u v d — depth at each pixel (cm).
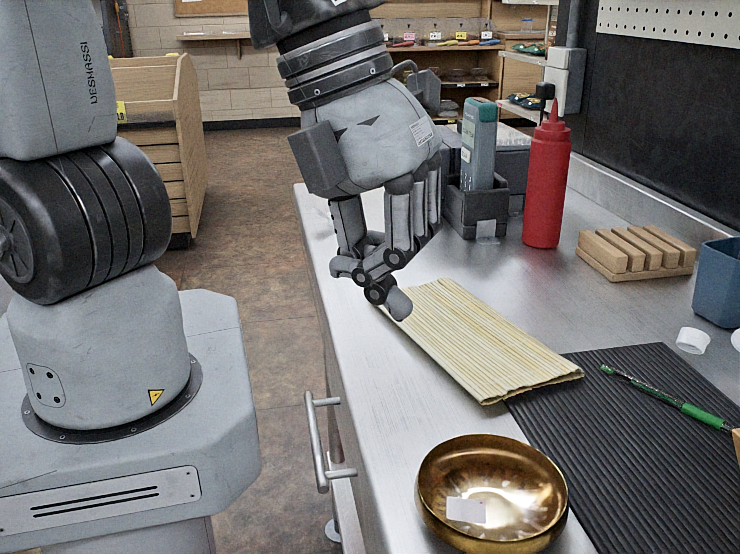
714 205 81.7
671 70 87.6
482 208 89.9
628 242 81.8
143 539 55.3
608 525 41.6
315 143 29.6
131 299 51.2
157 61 332.3
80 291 50.0
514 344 61.9
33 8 40.6
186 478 50.2
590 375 58.2
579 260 84.2
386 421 53.0
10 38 39.7
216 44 586.7
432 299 72.3
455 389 57.1
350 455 69.2
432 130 33.0
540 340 65.0
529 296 74.4
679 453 48.0
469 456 47.6
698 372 58.3
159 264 310.9
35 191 42.2
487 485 45.6
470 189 91.3
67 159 45.5
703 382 56.7
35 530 48.5
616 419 52.1
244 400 55.0
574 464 47.1
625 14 93.8
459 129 105.7
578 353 61.7
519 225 97.1
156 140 296.5
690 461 47.1
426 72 38.8
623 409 53.3
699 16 78.0
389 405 55.0
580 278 78.9
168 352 52.8
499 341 62.7
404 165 30.9
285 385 213.1
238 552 148.6
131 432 50.7
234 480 53.5
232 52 592.5
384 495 45.1
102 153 47.6
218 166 489.1
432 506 43.4
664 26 85.1
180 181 307.3
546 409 53.5
